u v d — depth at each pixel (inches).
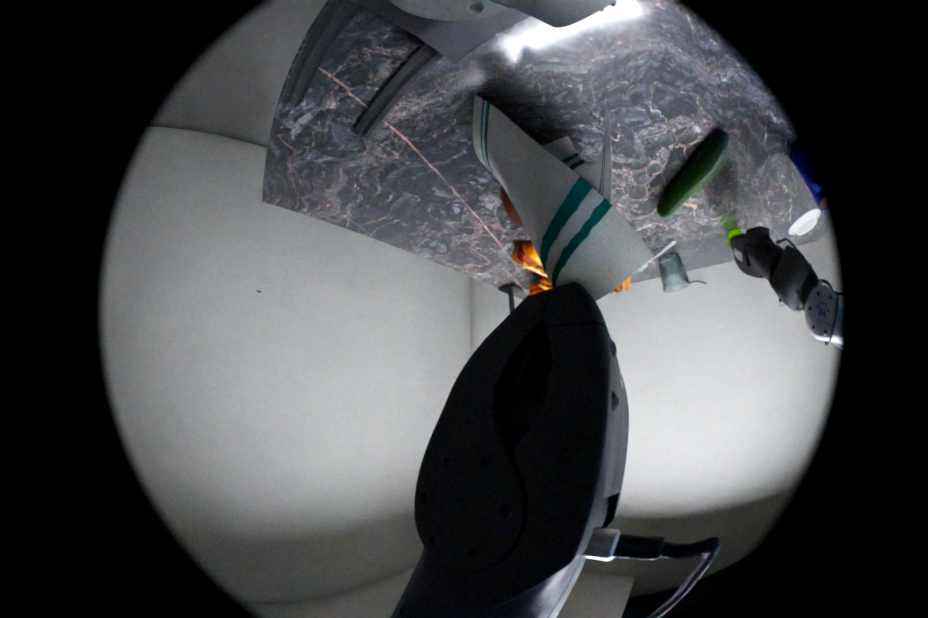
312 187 9.07
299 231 29.05
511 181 5.11
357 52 2.99
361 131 6.03
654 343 28.49
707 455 16.01
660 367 26.99
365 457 31.04
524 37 2.97
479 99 5.25
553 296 3.70
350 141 6.94
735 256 8.37
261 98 11.80
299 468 21.74
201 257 14.80
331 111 5.12
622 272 3.24
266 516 13.31
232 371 17.96
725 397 16.76
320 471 24.19
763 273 4.65
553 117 6.27
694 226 11.01
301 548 14.33
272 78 9.63
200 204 13.20
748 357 14.60
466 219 13.90
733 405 15.11
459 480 2.08
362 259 38.54
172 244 9.63
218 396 15.13
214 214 15.94
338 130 6.17
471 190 11.16
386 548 25.80
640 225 12.82
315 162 7.48
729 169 4.54
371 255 40.19
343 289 34.87
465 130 7.27
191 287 13.44
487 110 5.03
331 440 27.55
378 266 41.13
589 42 2.54
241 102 9.74
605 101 4.84
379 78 4.33
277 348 24.49
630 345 31.58
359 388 33.90
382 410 36.20
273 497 16.11
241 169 18.62
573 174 3.13
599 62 3.22
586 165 7.42
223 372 16.71
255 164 20.77
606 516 2.19
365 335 36.85
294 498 18.77
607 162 3.43
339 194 10.19
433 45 2.99
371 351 37.18
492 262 20.55
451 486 2.07
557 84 4.69
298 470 21.47
